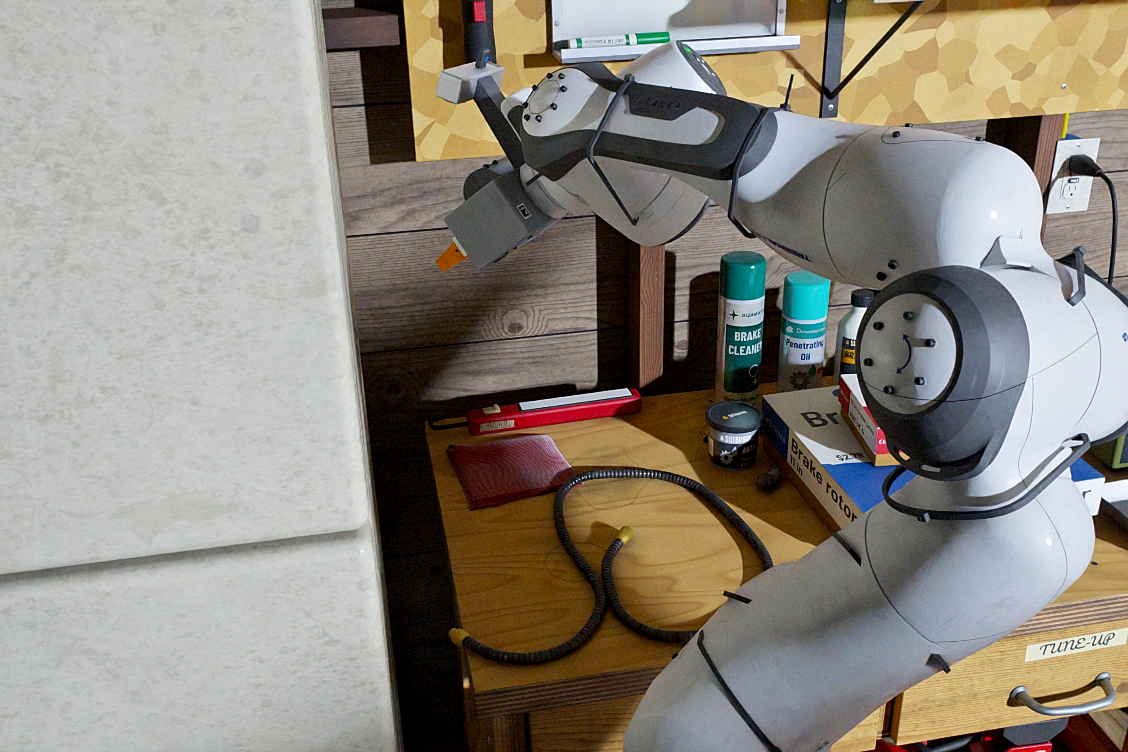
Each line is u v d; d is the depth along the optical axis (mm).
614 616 1287
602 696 1217
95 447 760
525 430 1677
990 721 1381
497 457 1591
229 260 724
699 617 1282
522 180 1092
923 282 640
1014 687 1363
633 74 1011
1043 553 654
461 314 1755
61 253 702
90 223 697
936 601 688
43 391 737
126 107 673
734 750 768
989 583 668
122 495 779
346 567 838
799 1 1545
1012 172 697
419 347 1768
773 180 784
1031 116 1728
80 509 777
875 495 1350
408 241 1689
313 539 840
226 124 688
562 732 1256
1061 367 638
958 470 649
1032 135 1731
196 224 710
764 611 788
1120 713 1750
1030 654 1344
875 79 1614
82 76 661
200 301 731
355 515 822
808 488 1474
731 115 802
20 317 713
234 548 832
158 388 751
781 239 801
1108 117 1825
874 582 715
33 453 754
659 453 1608
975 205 689
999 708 1374
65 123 670
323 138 709
